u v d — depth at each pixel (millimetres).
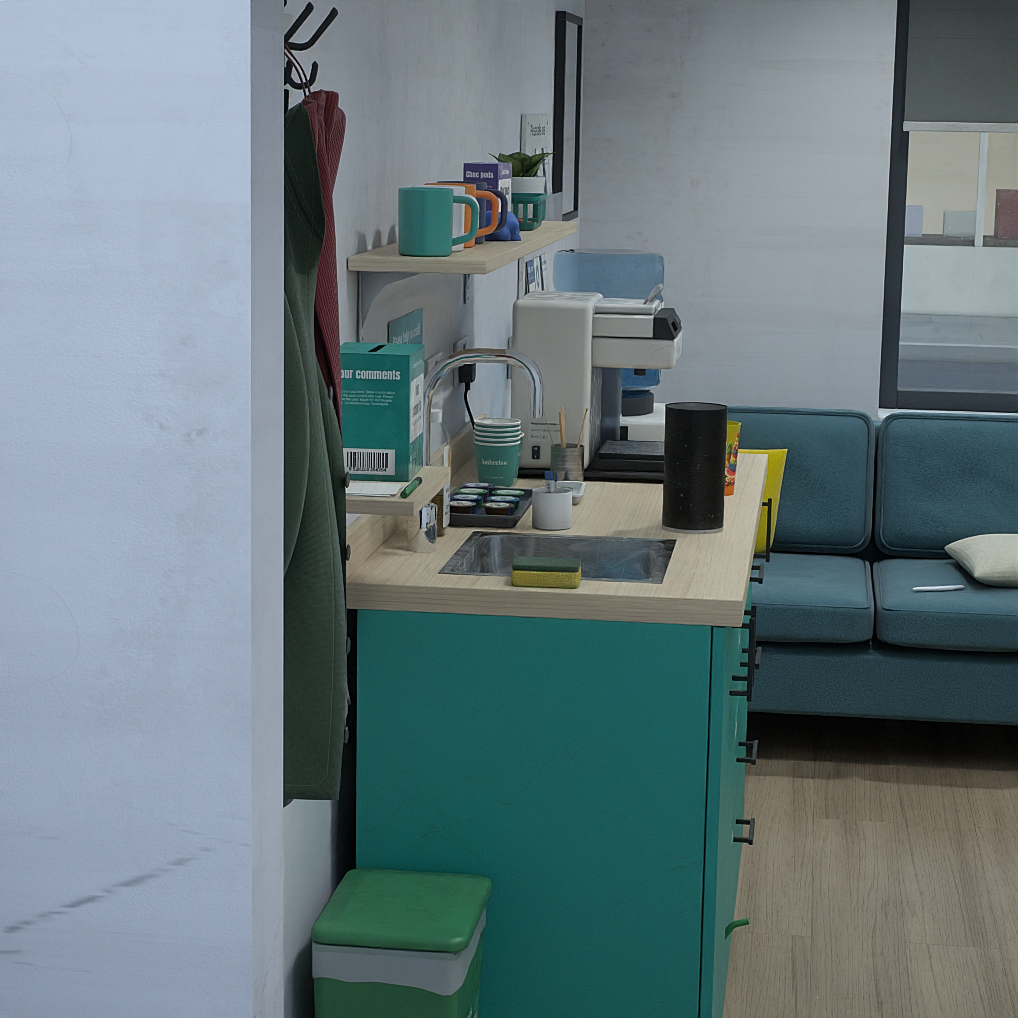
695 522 3659
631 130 6336
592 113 6342
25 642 2014
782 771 5568
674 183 6344
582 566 3613
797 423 6021
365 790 3293
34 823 2042
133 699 2009
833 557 6019
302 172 2354
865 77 6226
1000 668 5483
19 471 1988
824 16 6214
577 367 4132
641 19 6281
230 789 2011
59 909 2053
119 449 1973
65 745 2025
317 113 2564
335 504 2467
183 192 1927
